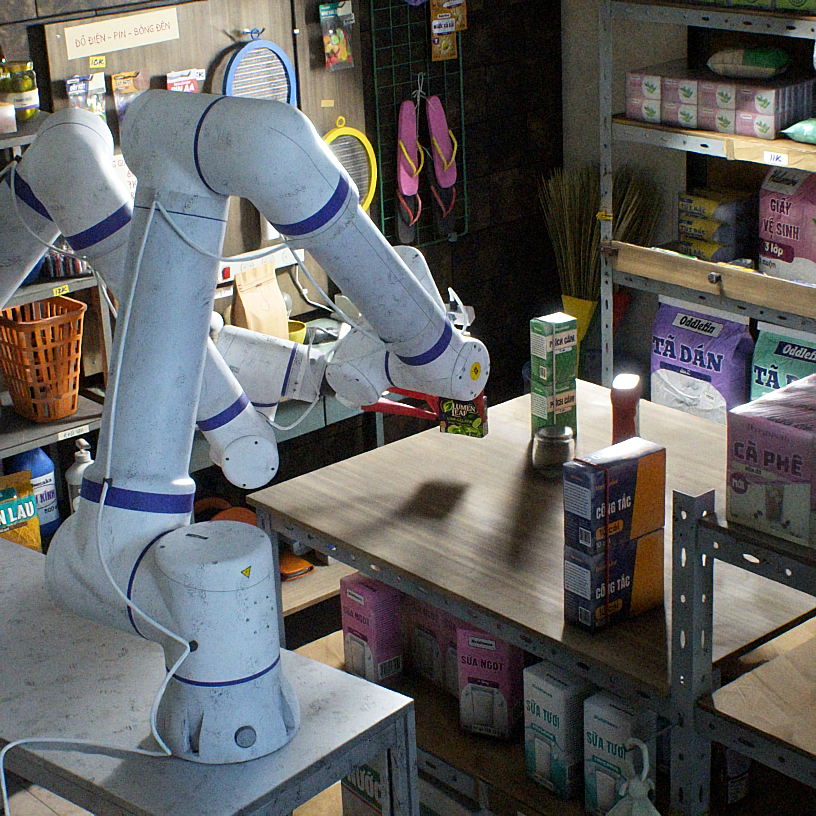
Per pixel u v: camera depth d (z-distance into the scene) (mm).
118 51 4103
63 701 2582
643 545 2616
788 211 4327
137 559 2421
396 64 4684
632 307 5124
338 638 3318
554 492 3090
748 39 4556
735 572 2767
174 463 2472
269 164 2340
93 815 3990
